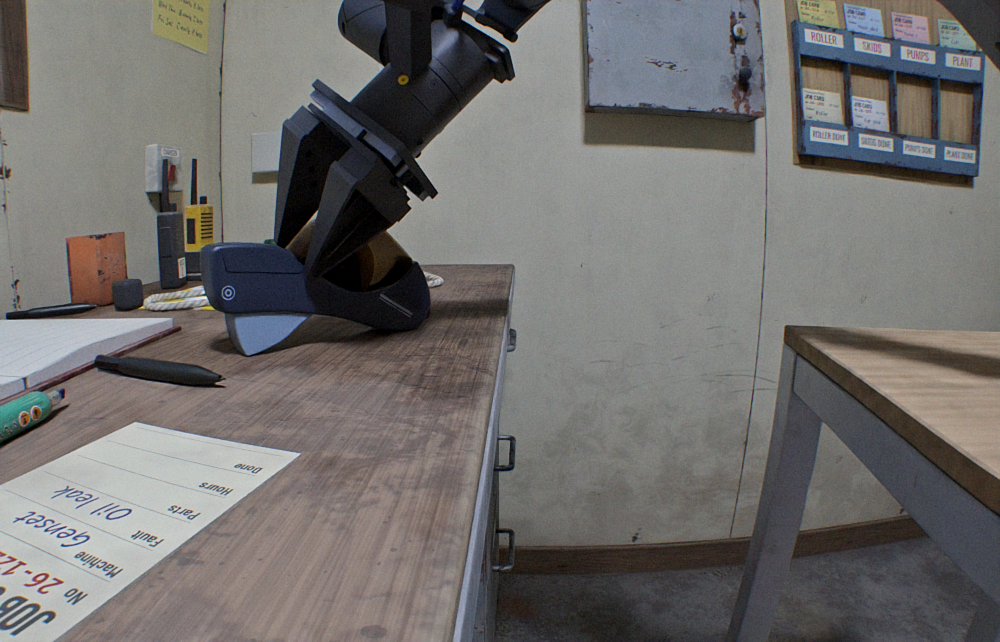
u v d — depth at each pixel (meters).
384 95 0.353
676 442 1.214
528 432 1.229
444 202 1.141
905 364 0.324
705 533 1.257
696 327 1.159
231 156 1.146
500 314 0.543
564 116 1.091
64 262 0.681
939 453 0.206
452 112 0.378
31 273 0.613
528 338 1.187
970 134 1.010
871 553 1.206
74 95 0.664
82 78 0.675
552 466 1.242
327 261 0.402
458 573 0.151
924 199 1.059
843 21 0.989
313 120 0.360
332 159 0.393
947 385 0.273
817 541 1.236
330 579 0.144
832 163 1.060
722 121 1.069
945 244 1.075
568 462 1.238
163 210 0.761
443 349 0.408
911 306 1.112
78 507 0.163
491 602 0.856
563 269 1.153
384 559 0.155
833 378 0.347
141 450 0.217
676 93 0.989
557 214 1.132
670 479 1.233
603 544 1.277
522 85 1.083
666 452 1.220
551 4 1.043
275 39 1.088
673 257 1.133
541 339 1.186
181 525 0.162
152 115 0.874
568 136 1.098
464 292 0.692
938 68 0.962
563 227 1.136
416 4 0.281
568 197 1.123
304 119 0.362
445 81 0.359
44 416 0.237
